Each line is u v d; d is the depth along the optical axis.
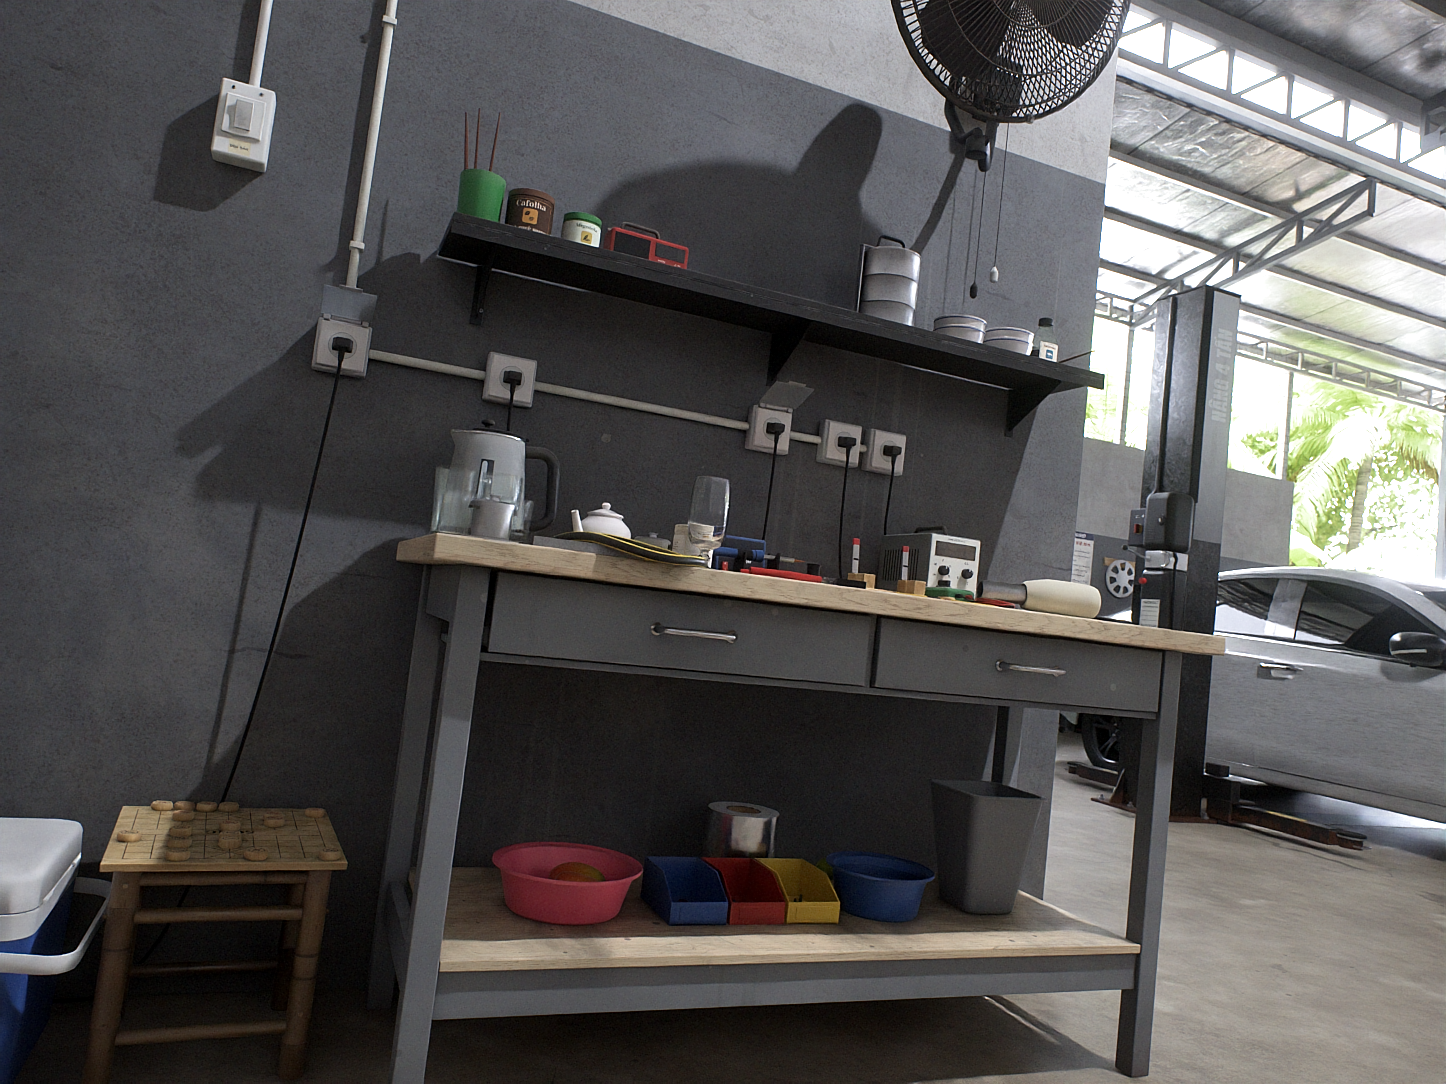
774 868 1.969
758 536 2.253
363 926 1.918
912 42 2.081
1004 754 2.370
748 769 2.229
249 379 1.868
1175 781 5.198
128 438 1.791
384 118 1.971
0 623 1.711
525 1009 1.493
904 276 2.193
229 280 1.859
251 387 1.868
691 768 2.178
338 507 1.920
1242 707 5.764
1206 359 5.337
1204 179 8.652
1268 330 11.407
